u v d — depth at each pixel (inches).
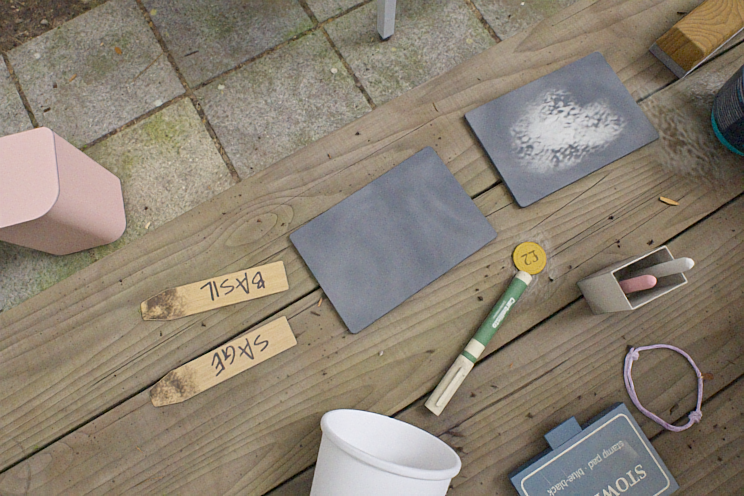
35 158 37.66
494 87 16.03
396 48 52.36
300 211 15.09
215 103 51.01
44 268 47.05
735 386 13.65
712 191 15.05
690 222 14.82
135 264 14.76
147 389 13.89
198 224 15.04
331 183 15.29
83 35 53.43
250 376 13.92
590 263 14.56
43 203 36.74
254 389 13.83
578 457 12.74
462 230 14.62
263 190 15.27
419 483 9.99
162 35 53.23
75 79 52.12
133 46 52.96
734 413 13.46
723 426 13.39
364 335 14.15
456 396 13.70
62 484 13.28
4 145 37.97
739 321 14.07
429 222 14.70
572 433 12.89
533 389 13.71
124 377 13.96
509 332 14.11
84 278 14.68
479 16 53.31
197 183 48.97
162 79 51.91
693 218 14.85
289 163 15.48
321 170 15.40
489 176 15.27
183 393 13.75
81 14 54.22
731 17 14.90
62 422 13.68
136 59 52.56
